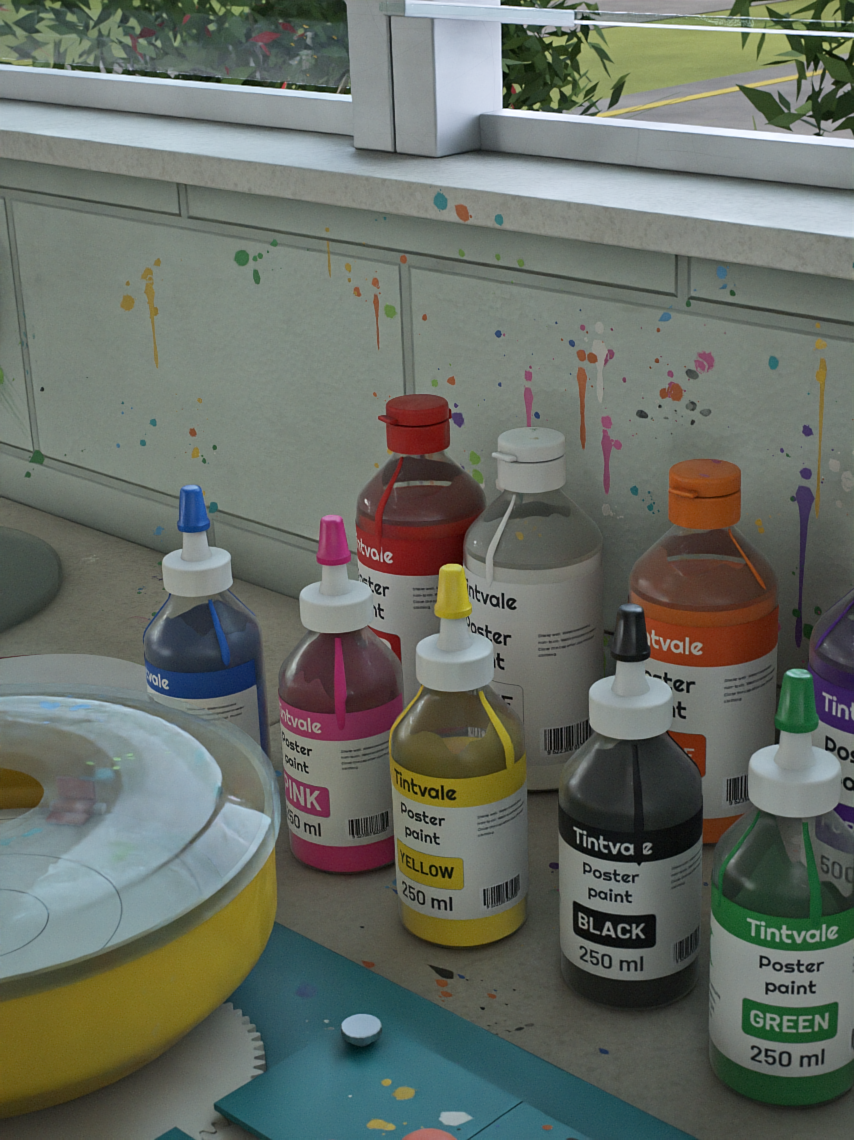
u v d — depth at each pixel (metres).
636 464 1.033
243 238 1.207
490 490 1.117
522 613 0.960
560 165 1.095
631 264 0.997
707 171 1.048
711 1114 0.746
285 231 1.178
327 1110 0.700
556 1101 0.728
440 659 0.825
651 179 1.041
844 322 0.917
